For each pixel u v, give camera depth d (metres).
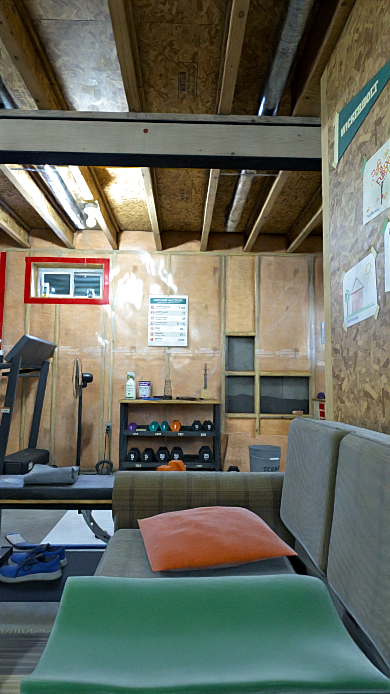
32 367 4.183
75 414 4.415
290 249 4.489
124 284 4.559
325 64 1.877
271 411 4.573
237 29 1.695
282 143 2.240
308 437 1.342
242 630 0.822
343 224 1.651
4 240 4.573
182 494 1.571
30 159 2.268
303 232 3.985
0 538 2.504
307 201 3.830
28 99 2.481
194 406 4.444
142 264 4.573
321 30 1.810
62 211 4.102
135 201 3.876
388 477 0.810
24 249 4.552
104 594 0.880
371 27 1.425
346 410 1.594
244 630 0.821
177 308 4.510
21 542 2.413
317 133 2.249
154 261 4.569
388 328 1.277
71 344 4.474
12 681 1.313
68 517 2.892
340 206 1.686
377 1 1.382
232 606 0.872
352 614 0.893
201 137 2.232
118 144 2.218
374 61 1.398
